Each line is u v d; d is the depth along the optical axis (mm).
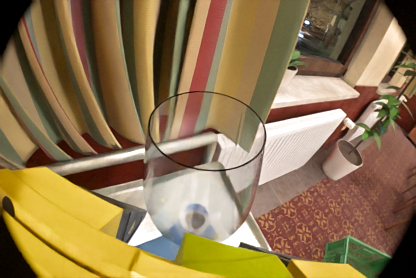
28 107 198
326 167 1562
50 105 186
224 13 202
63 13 118
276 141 754
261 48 239
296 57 600
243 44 259
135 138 312
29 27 120
